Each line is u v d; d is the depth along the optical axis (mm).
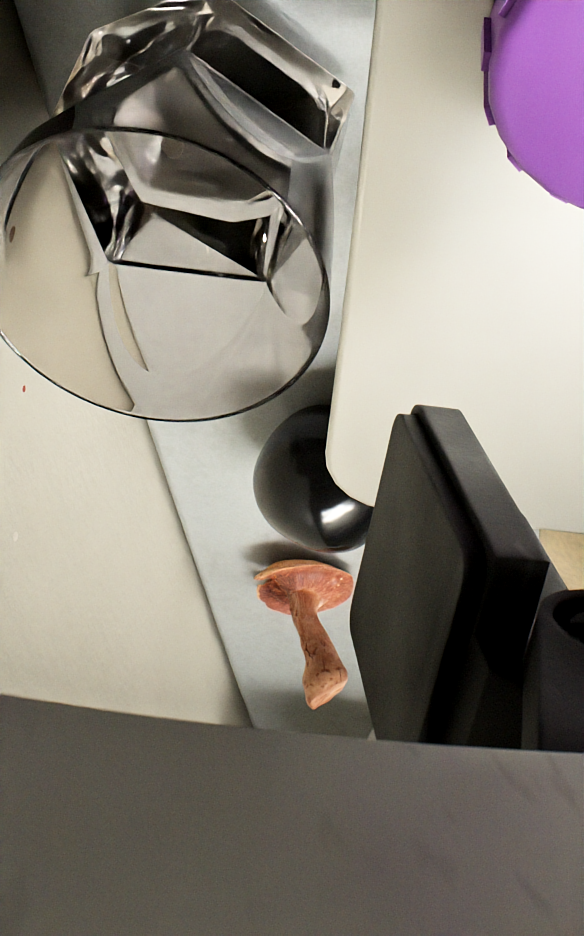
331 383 398
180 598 451
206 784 55
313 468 364
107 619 379
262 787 55
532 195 152
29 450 342
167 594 437
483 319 162
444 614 101
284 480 366
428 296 162
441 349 166
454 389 169
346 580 435
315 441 369
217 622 473
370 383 171
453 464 117
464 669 98
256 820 52
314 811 53
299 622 423
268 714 499
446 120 149
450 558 103
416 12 143
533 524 179
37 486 344
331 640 464
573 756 63
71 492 366
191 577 466
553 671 83
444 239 157
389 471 132
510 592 97
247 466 424
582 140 128
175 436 424
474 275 159
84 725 59
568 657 85
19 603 322
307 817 53
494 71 127
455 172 152
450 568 102
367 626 127
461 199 154
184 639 449
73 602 356
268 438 387
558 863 50
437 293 162
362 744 62
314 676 402
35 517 339
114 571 391
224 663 494
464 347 165
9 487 326
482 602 98
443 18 143
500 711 91
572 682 82
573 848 52
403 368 169
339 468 180
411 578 114
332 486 361
